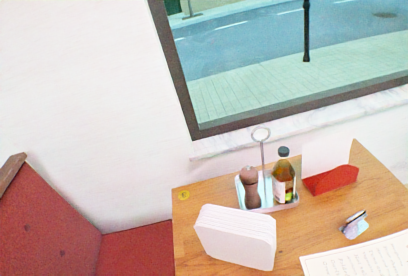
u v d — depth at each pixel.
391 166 1.149
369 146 1.022
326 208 0.587
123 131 0.804
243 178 0.565
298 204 0.620
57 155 0.828
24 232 0.634
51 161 0.840
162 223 1.011
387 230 0.489
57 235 0.763
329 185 0.611
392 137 1.012
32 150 0.800
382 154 1.074
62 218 0.820
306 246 0.521
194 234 0.622
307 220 0.575
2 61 0.606
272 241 0.420
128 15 0.594
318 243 0.519
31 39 0.588
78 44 0.618
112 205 1.025
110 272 0.864
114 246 0.962
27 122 0.733
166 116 0.791
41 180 0.784
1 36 0.566
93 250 0.922
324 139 0.592
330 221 0.555
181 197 0.738
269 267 0.478
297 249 0.521
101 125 0.779
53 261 0.698
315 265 0.479
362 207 0.558
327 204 0.596
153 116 0.784
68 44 0.614
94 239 0.957
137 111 0.765
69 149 0.819
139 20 0.606
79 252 0.837
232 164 0.967
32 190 0.727
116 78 0.691
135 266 0.867
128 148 0.850
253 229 0.425
